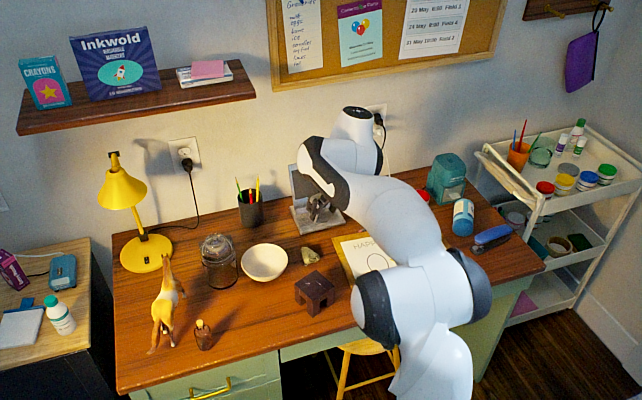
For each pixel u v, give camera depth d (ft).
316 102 4.792
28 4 3.481
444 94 5.256
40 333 4.061
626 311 6.372
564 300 6.990
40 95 3.504
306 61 4.421
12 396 4.160
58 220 4.704
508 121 5.849
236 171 5.015
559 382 6.358
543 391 6.265
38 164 4.274
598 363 6.564
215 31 4.030
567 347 6.749
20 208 4.491
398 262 2.518
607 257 6.481
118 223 4.954
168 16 3.836
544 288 7.165
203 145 4.690
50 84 3.479
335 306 4.310
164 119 4.386
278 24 4.123
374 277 2.403
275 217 5.180
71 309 4.244
